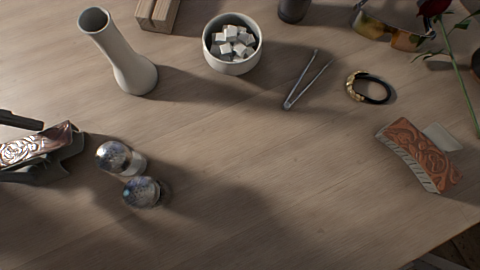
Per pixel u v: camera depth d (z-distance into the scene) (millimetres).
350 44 411
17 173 289
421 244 329
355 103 382
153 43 403
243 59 352
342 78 393
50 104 371
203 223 331
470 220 339
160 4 385
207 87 384
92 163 349
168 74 389
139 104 374
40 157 295
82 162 349
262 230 330
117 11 419
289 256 322
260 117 373
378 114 378
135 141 359
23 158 308
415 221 337
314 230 331
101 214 331
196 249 322
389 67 401
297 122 372
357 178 351
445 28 423
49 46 398
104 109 371
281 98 382
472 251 1029
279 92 385
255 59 349
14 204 332
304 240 327
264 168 352
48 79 382
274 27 417
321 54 404
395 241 329
